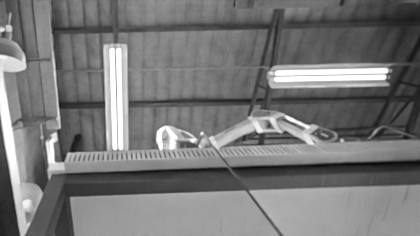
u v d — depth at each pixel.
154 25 3.024
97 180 0.561
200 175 0.562
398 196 0.610
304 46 3.137
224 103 3.357
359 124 3.693
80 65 3.250
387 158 0.565
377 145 0.584
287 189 0.606
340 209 0.622
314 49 3.163
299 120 3.662
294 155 0.564
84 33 2.933
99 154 0.607
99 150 3.872
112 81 2.423
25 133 2.441
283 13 2.677
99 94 3.438
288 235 0.646
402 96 3.409
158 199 0.616
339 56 3.210
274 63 2.830
